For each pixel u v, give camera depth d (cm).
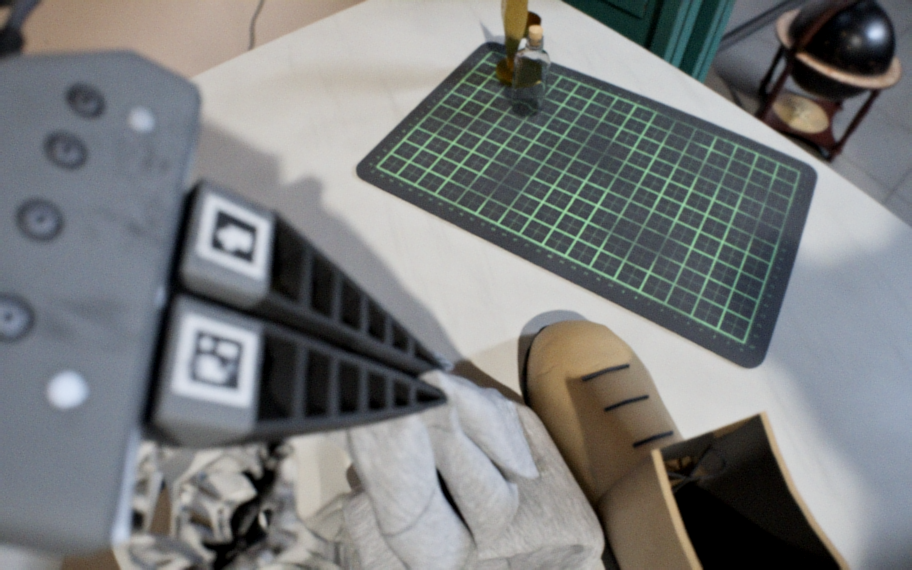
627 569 32.2
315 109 63.4
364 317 17.4
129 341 10.2
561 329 41.3
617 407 34.9
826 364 44.8
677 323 46.9
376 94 64.7
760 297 48.3
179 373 11.4
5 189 9.1
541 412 39.7
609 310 48.0
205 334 12.2
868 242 52.1
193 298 13.7
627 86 65.4
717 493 32.0
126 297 10.5
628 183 56.1
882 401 42.8
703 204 54.5
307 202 55.3
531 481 35.9
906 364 44.6
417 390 18.9
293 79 66.7
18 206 9.3
